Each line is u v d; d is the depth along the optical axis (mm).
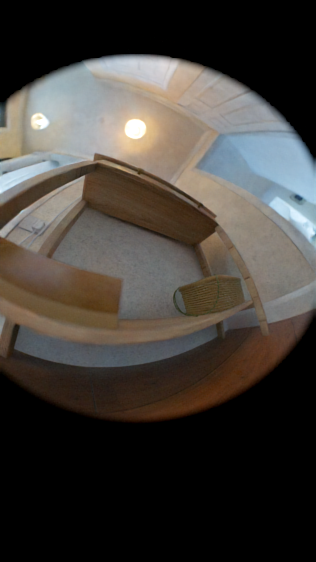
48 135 965
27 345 93
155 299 362
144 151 1396
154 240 604
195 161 1237
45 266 93
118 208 492
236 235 551
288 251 207
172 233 612
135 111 835
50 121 758
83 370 103
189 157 1360
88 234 435
